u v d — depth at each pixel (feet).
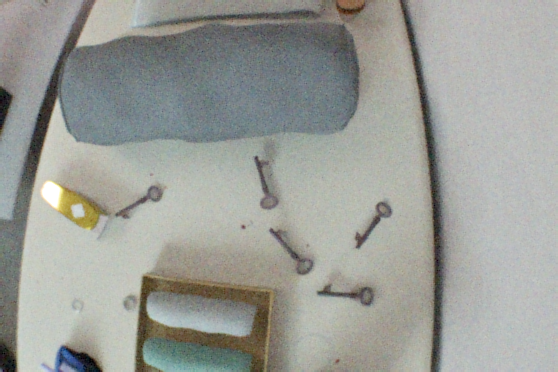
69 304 1.405
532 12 0.752
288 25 1.204
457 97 1.358
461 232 1.307
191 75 1.164
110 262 1.459
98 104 1.220
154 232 1.490
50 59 3.743
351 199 1.484
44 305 1.405
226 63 1.138
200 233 1.478
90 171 1.601
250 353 1.306
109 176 1.585
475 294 1.125
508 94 0.953
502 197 1.004
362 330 1.315
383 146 1.547
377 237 1.428
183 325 1.236
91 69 1.187
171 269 1.437
